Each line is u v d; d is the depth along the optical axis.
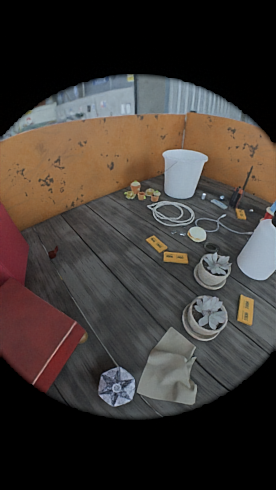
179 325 0.488
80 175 0.931
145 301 0.551
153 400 0.345
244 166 1.073
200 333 0.428
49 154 0.746
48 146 0.720
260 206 0.921
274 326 0.455
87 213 0.966
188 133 1.274
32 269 0.659
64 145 0.770
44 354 0.315
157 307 0.534
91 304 0.546
